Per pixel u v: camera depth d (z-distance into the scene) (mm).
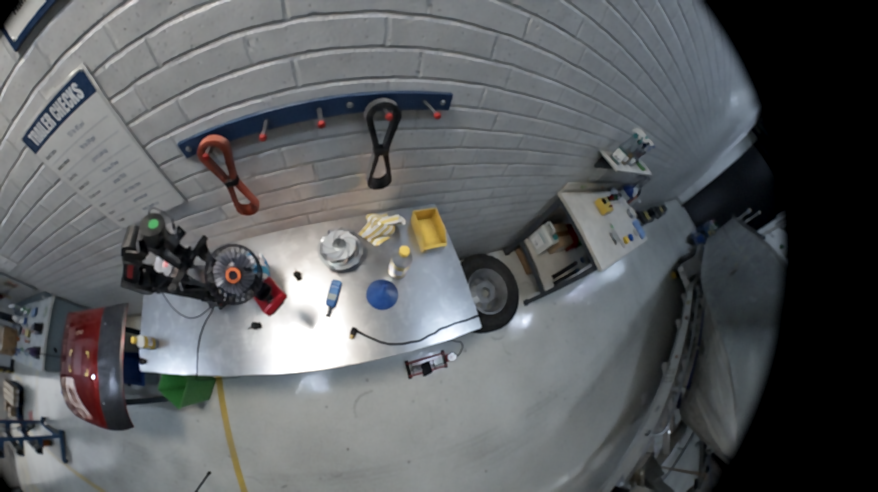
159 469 855
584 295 1636
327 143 609
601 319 1490
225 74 333
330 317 780
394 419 1297
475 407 1295
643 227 2109
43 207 275
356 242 845
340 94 471
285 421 1275
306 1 241
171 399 960
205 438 1120
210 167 492
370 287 810
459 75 445
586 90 421
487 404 1295
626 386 1071
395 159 723
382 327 763
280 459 1118
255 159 589
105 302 1134
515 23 279
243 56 312
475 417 1256
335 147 630
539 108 534
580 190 1102
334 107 489
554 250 1469
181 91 319
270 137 537
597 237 932
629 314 1454
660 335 1212
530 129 630
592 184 1047
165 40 199
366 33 330
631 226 991
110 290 987
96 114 224
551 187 1046
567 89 438
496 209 1178
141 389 1025
